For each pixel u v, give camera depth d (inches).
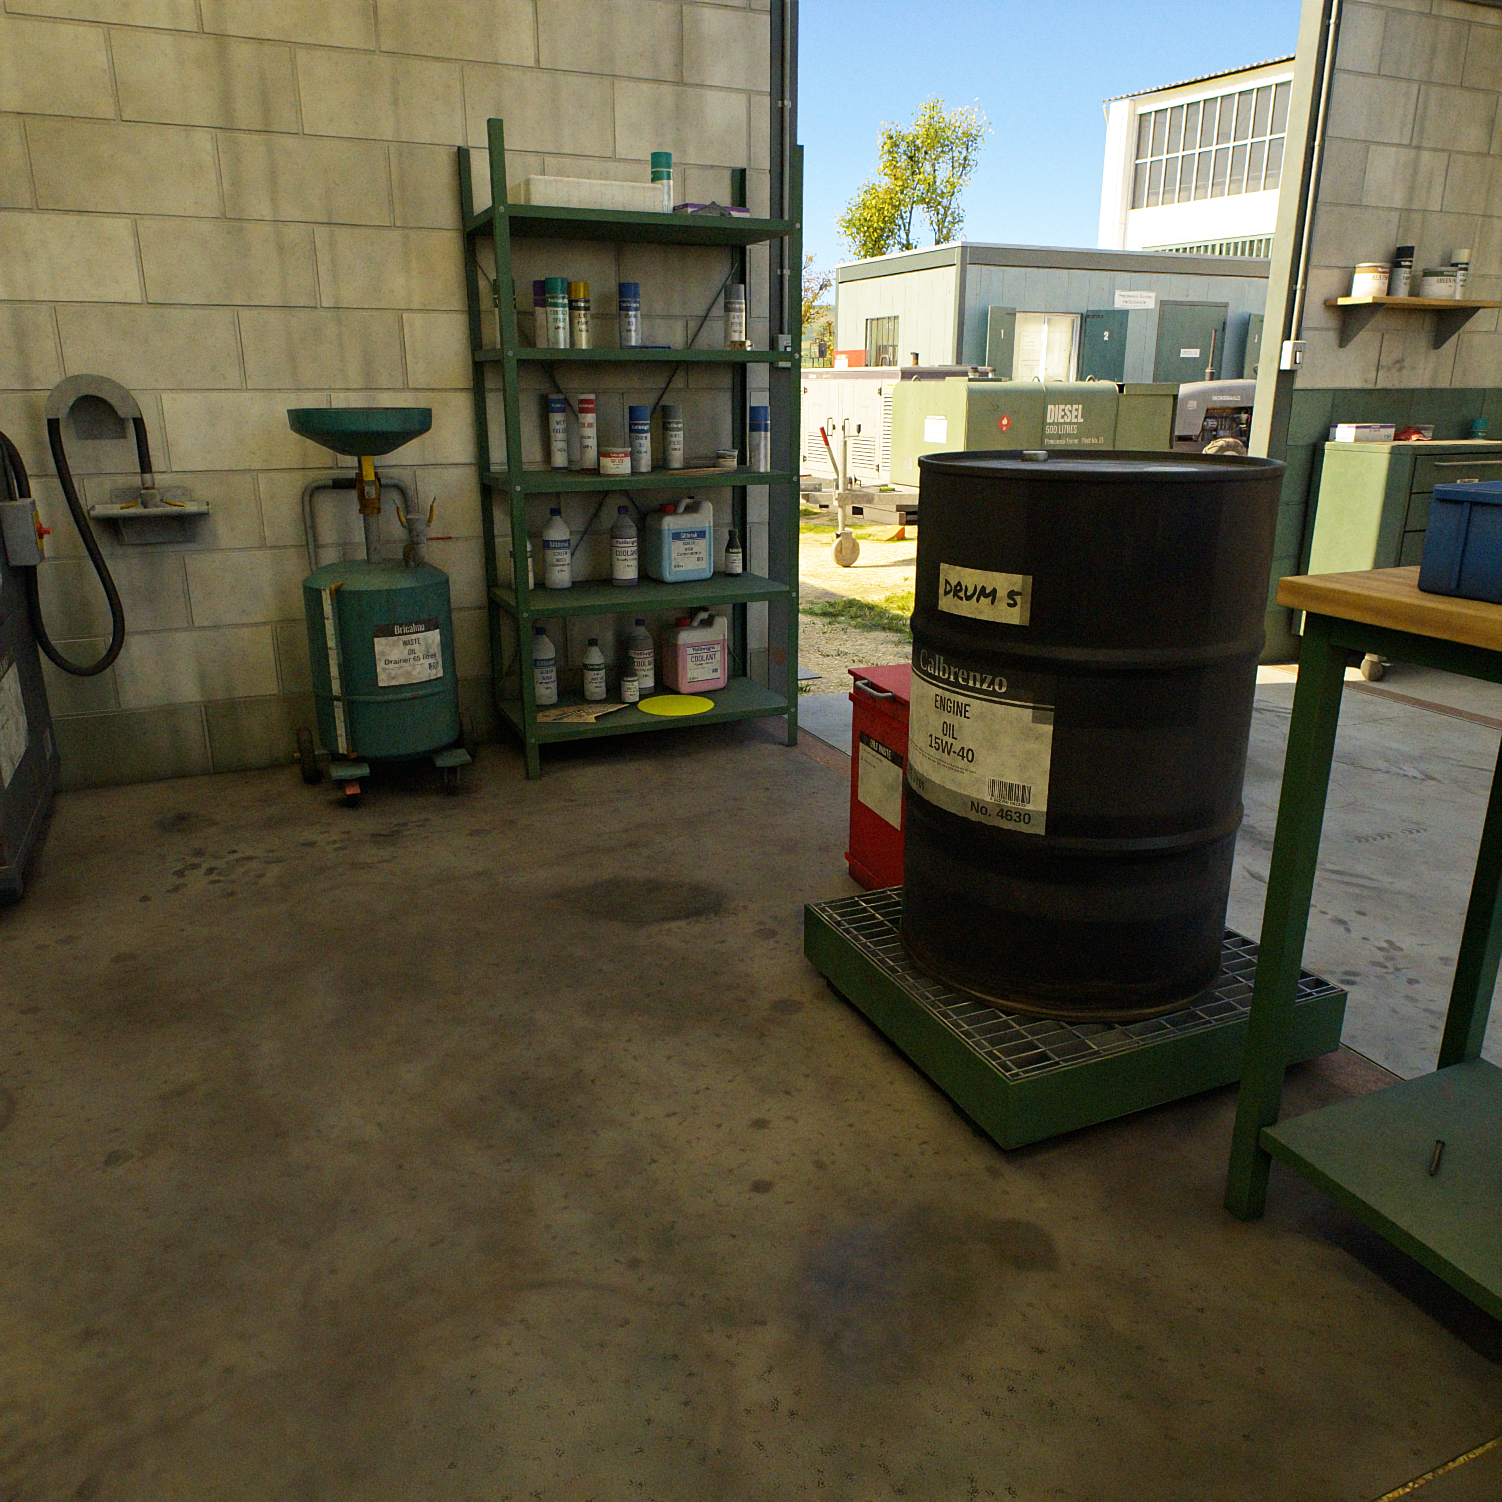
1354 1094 78.36
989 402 293.65
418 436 128.27
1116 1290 61.47
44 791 121.46
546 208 124.02
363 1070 81.13
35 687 124.87
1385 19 172.92
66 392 121.32
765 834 123.46
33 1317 59.70
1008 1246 64.54
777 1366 56.73
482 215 127.88
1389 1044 84.30
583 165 141.09
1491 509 49.84
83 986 92.41
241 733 142.86
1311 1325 59.19
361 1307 60.35
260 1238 65.21
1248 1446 52.46
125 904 106.92
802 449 444.26
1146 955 74.87
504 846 120.28
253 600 139.34
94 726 136.12
